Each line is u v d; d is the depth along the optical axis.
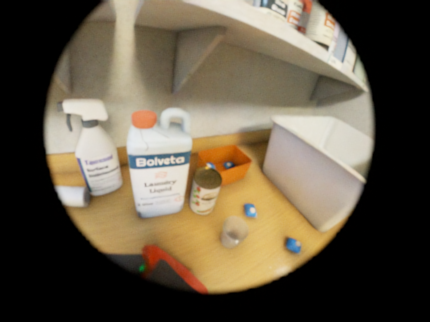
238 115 0.654
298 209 0.432
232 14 0.152
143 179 0.276
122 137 0.451
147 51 0.371
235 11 0.151
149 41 0.361
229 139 0.678
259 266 0.281
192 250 0.296
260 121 0.755
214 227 0.354
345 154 0.656
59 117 0.332
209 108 0.559
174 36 0.383
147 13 0.192
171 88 0.452
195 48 0.286
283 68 0.647
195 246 0.305
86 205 0.316
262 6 0.265
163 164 0.274
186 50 0.327
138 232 0.306
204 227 0.350
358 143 0.603
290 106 0.826
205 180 0.355
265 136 0.815
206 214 0.381
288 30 0.198
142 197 0.299
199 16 0.174
